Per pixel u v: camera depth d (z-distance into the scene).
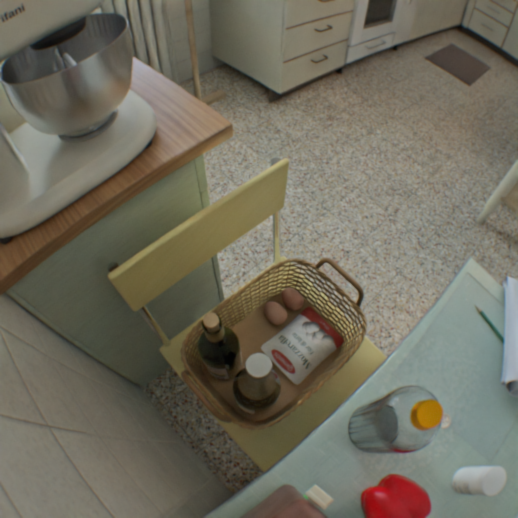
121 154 0.497
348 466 0.428
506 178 1.274
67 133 0.455
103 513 0.265
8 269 0.436
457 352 0.505
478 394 0.468
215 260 0.917
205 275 0.933
